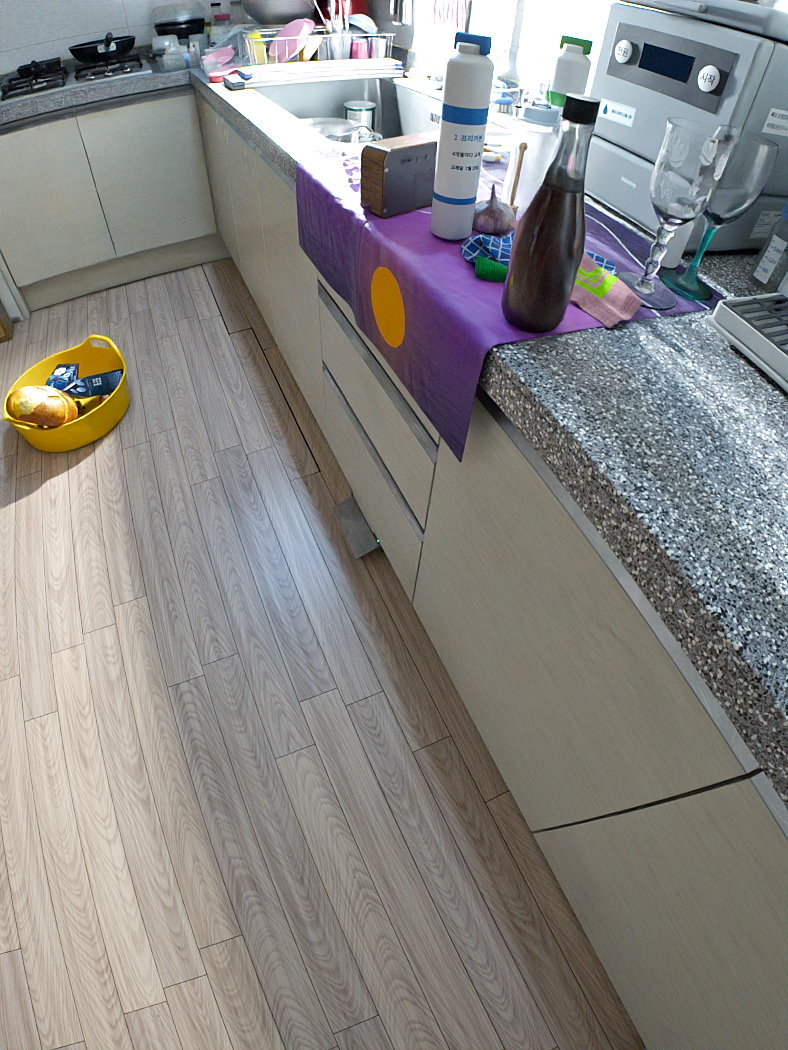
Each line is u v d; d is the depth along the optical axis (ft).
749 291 1.915
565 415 1.346
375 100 4.697
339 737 3.496
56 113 4.689
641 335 1.610
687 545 1.116
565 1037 2.387
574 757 1.965
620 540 1.251
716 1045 1.410
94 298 6.722
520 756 2.523
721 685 1.040
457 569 2.553
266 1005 2.479
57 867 2.833
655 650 1.331
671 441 1.313
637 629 1.383
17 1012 2.280
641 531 1.167
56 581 4.088
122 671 3.679
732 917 1.229
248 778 3.298
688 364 1.534
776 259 1.808
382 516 3.518
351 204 2.117
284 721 3.544
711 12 1.355
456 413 1.812
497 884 2.948
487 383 1.606
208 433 5.128
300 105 4.522
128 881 2.839
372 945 2.720
